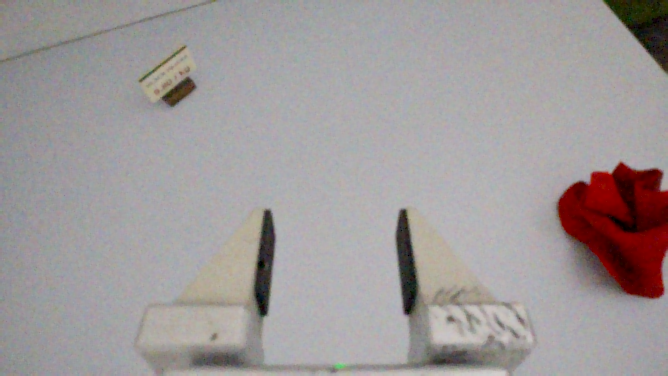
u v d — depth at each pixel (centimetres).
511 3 65.4
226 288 11.4
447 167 54.0
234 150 55.3
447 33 63.1
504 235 50.3
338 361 44.8
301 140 55.8
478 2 65.6
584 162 54.1
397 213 51.6
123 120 57.4
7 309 47.3
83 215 51.8
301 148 55.3
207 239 50.4
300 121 57.0
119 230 51.0
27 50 61.9
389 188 52.9
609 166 53.9
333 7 65.4
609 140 55.4
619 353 44.8
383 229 50.7
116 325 46.5
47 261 49.5
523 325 10.3
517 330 10.2
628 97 58.1
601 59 60.9
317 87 59.3
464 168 53.9
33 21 58.6
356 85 59.3
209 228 51.0
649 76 59.6
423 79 59.7
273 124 56.9
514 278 48.2
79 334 46.2
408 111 57.5
